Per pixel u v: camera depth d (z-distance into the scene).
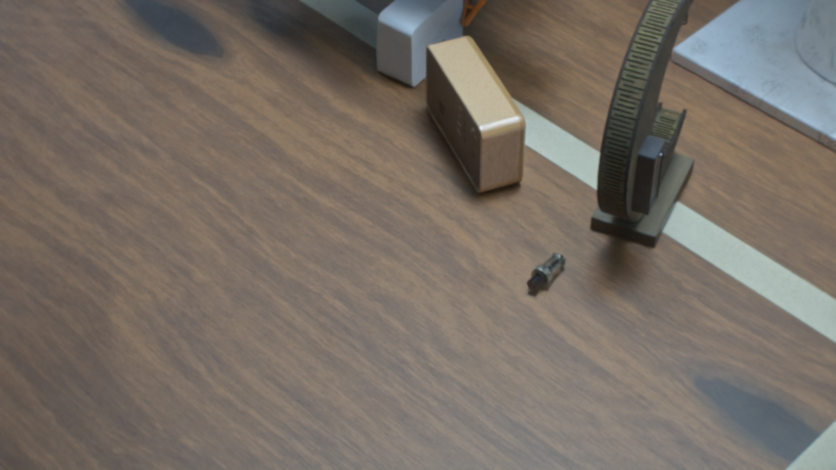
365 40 1.674
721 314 1.404
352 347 1.380
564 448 1.303
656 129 1.506
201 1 1.722
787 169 1.534
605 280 1.433
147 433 1.316
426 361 1.368
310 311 1.409
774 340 1.383
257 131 1.575
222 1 1.722
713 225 1.481
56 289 1.428
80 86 1.624
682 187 1.507
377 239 1.470
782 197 1.507
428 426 1.319
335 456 1.298
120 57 1.656
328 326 1.396
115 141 1.566
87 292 1.426
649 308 1.410
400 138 1.567
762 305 1.412
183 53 1.660
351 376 1.357
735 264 1.446
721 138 1.565
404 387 1.348
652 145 1.368
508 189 1.516
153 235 1.475
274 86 1.623
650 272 1.440
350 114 1.592
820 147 1.556
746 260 1.450
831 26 1.580
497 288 1.427
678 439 1.309
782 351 1.375
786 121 1.575
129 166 1.540
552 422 1.322
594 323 1.398
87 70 1.642
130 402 1.338
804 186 1.517
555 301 1.416
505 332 1.391
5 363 1.369
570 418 1.325
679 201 1.504
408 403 1.336
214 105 1.603
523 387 1.348
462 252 1.458
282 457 1.298
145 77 1.633
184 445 1.307
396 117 1.589
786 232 1.475
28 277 1.439
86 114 1.594
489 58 1.653
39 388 1.349
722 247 1.461
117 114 1.594
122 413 1.330
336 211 1.496
